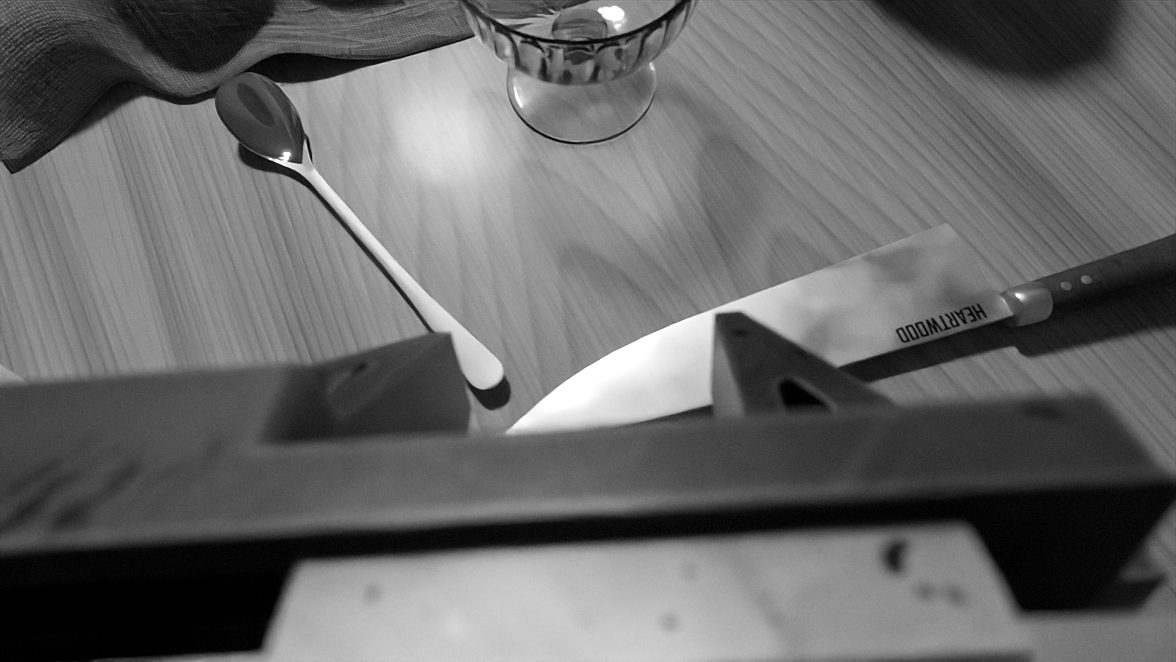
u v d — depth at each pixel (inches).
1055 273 9.93
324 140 11.56
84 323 10.54
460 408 3.92
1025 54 11.83
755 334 3.55
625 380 9.92
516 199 11.11
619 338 10.28
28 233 11.08
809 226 10.83
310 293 10.63
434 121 11.64
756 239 10.78
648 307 10.43
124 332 10.48
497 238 10.88
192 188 11.30
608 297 10.50
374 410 2.55
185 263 10.85
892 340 9.83
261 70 12.07
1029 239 10.67
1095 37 11.91
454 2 12.41
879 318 9.99
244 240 10.96
